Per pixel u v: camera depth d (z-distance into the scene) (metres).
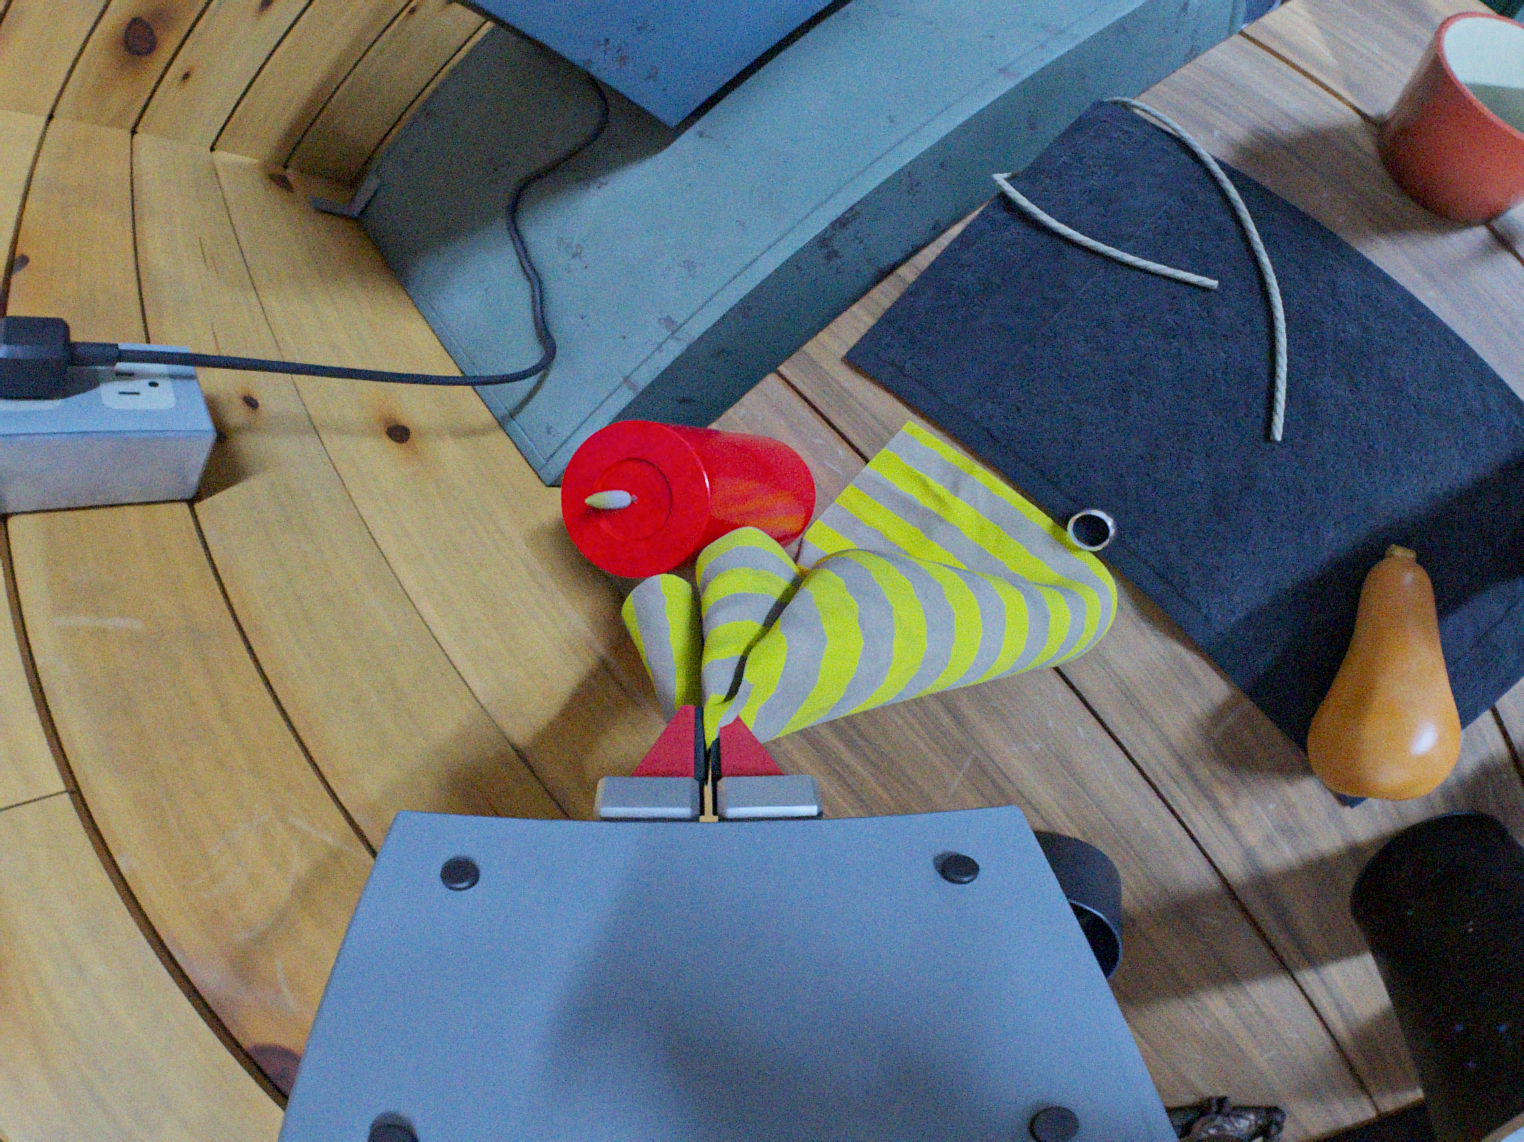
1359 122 0.181
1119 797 0.292
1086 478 0.275
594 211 0.375
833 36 0.289
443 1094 0.054
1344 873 0.241
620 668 0.359
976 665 0.219
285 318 0.341
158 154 0.323
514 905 0.085
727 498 0.257
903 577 0.218
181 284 0.282
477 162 0.414
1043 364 0.274
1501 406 0.182
